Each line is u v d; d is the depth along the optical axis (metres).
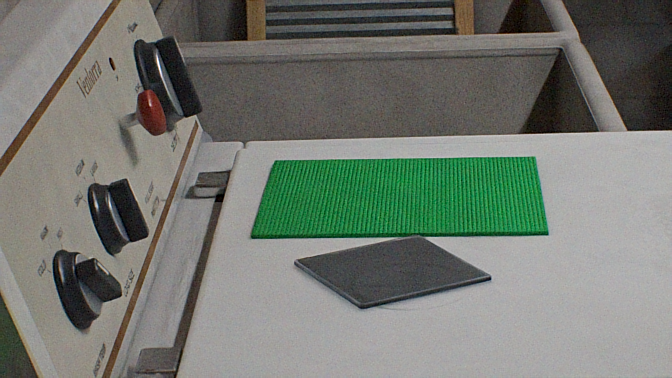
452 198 1.347
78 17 1.294
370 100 2.137
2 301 0.849
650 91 4.626
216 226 1.321
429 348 1.077
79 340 1.016
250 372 1.051
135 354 1.134
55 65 1.183
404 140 1.586
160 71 1.413
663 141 1.486
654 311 1.122
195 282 1.256
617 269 1.197
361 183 1.391
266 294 1.174
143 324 1.183
